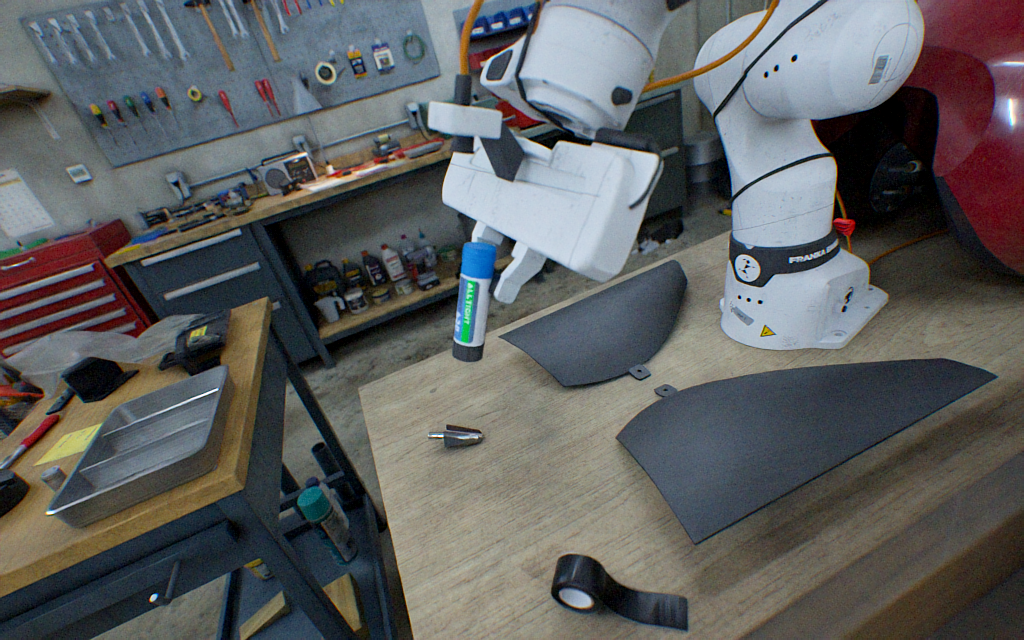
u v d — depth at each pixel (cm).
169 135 245.5
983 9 48.8
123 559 58.1
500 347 80.4
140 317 258.1
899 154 75.7
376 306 268.5
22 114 223.3
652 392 60.9
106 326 228.1
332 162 278.0
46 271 212.9
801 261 56.2
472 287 35.5
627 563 42.1
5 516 60.8
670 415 52.6
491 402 67.6
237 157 261.2
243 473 59.1
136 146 240.7
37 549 53.4
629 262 282.5
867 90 41.8
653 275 79.8
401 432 66.8
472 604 42.4
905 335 58.4
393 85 274.9
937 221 80.5
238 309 112.6
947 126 52.4
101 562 57.2
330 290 283.3
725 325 67.9
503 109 266.7
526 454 56.9
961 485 40.7
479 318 36.7
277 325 239.1
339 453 135.2
